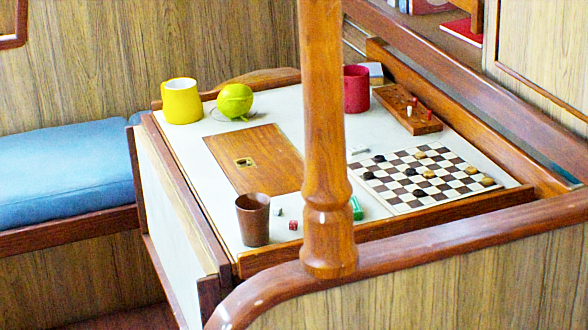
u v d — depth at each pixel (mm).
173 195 1909
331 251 861
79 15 2673
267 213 1642
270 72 2753
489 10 1571
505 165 1884
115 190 2449
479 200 1737
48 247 2428
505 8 1530
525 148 1898
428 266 930
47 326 2652
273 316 890
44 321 2635
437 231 934
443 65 1705
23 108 2737
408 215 1697
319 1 752
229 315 870
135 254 2592
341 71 792
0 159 2566
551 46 1422
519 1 1483
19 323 2605
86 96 2790
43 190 2409
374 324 940
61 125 2802
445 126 2084
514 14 1507
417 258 906
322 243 858
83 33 2700
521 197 1769
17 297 2538
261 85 2325
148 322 2664
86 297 2633
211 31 2838
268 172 1929
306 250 878
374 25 1982
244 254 1609
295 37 2945
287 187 1866
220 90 2296
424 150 1963
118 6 2701
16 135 2712
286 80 2343
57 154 2578
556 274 1001
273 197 1832
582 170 1339
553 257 988
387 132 2072
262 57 2936
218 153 2024
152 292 2715
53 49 2690
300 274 878
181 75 2868
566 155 1372
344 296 909
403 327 956
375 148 2003
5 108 2717
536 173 1773
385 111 2176
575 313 1041
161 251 2203
